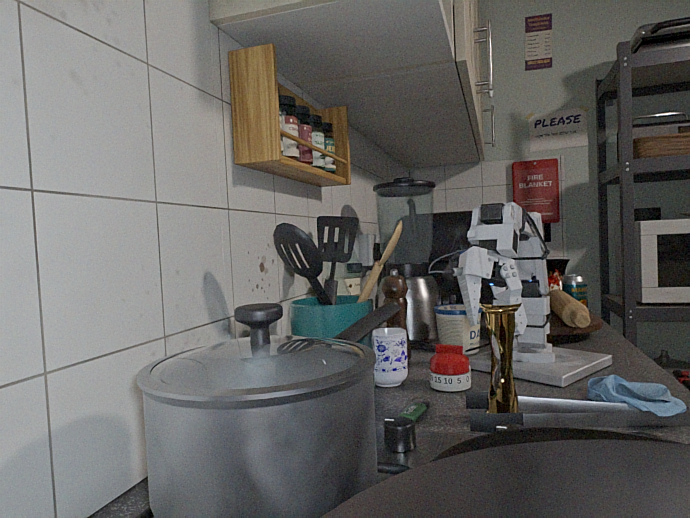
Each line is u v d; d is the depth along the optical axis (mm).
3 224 370
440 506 205
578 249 1923
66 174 426
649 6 1808
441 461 215
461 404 688
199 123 620
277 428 302
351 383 331
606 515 214
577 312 940
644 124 1703
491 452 223
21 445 378
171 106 567
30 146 394
